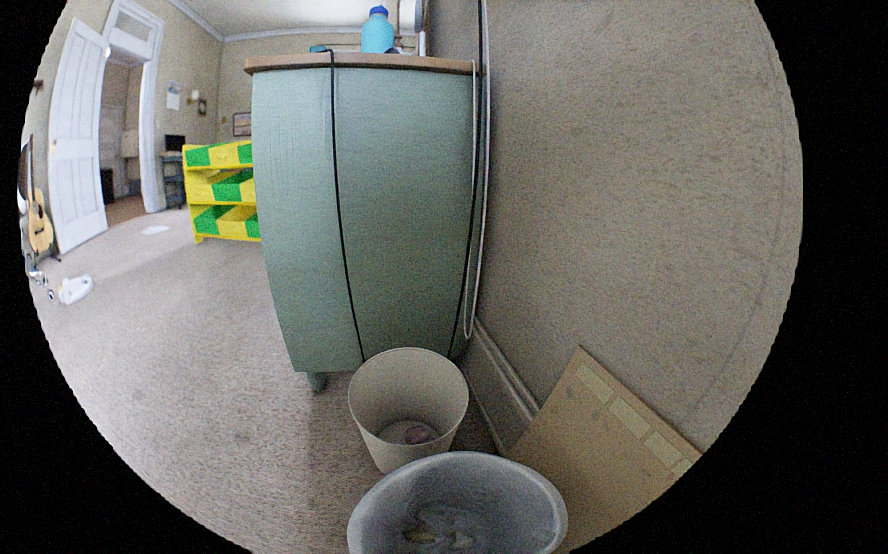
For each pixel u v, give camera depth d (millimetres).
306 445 339
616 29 171
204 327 648
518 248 389
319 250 427
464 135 446
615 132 201
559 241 293
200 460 194
